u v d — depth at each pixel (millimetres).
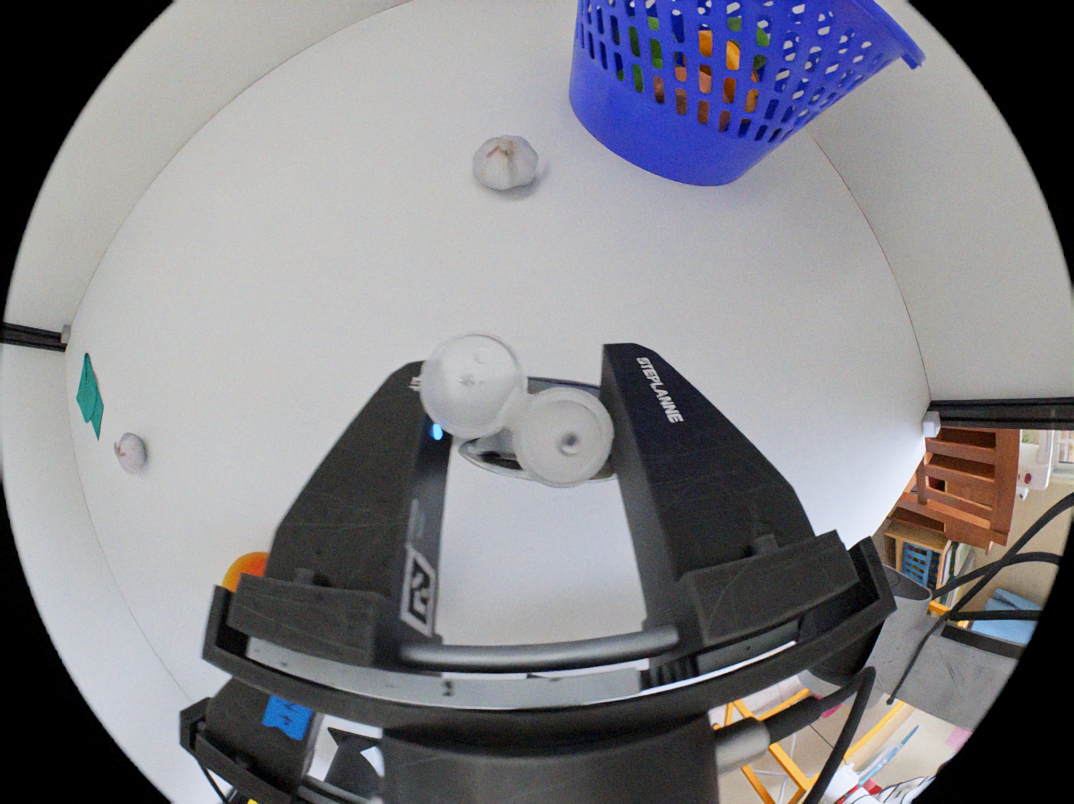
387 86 249
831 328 279
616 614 260
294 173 242
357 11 222
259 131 237
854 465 281
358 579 55
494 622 253
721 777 1004
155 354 227
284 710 50
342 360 247
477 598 252
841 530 279
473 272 255
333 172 246
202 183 230
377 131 249
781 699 1092
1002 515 207
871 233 291
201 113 200
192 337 233
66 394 189
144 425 224
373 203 249
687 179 260
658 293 265
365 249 248
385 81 249
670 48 125
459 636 250
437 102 253
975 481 319
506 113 258
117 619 157
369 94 248
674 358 265
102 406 208
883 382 287
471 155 255
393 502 68
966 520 346
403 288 251
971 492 514
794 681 1096
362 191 248
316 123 243
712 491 66
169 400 229
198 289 233
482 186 256
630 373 94
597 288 261
